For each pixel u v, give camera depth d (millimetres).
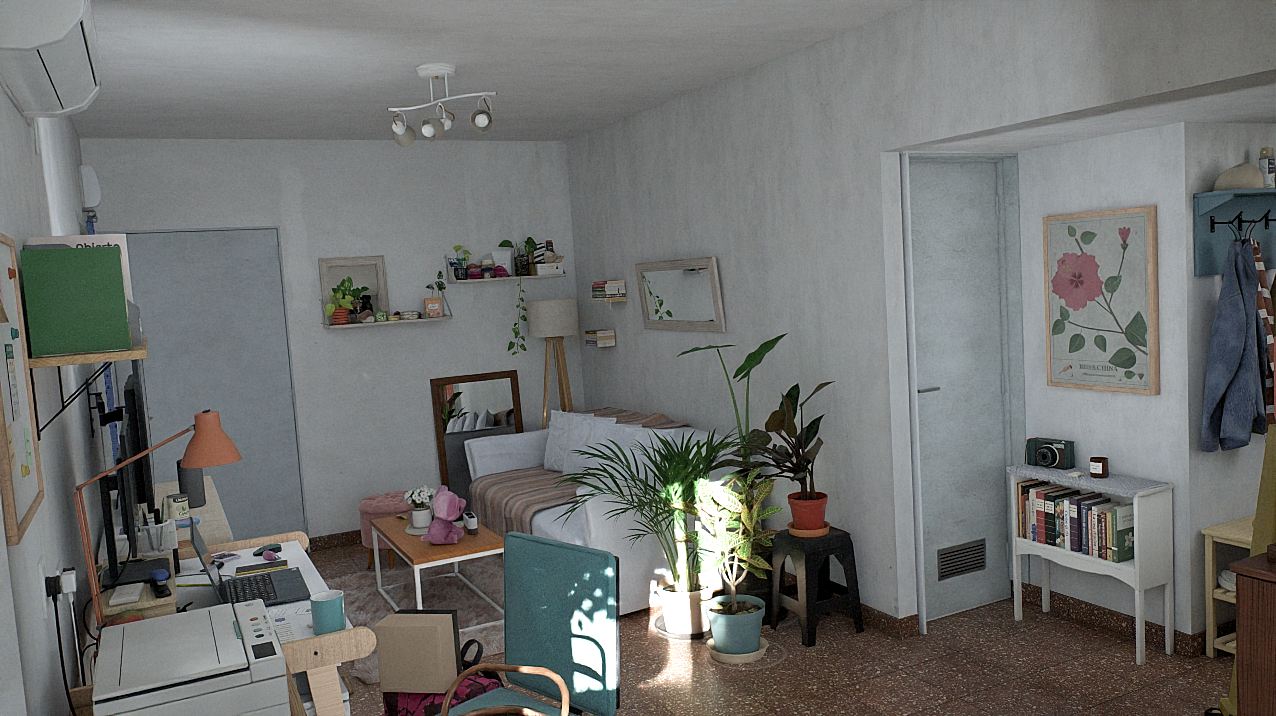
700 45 4076
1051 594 4244
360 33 3546
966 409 4265
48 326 2103
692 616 4210
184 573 3069
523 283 6562
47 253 2095
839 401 4256
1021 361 4267
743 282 4850
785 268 4520
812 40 4115
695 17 3620
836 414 4284
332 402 6028
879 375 4005
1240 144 3676
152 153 5508
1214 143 3605
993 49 3321
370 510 5369
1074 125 3427
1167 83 2778
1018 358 4281
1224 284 3520
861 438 4147
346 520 6103
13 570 1674
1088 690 3472
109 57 3659
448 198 6299
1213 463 3697
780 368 4634
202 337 5672
